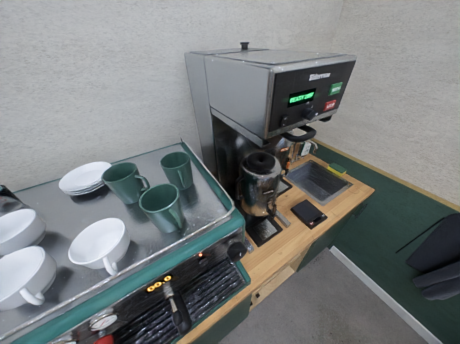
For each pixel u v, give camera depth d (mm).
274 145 555
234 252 393
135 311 356
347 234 1422
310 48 948
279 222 915
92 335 317
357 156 1125
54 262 317
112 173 451
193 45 635
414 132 847
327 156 1318
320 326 1236
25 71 456
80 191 472
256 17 703
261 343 1176
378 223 1166
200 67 509
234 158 757
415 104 809
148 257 309
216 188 507
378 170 1047
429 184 869
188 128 805
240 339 1194
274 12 732
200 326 596
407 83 806
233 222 414
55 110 528
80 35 474
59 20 442
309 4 801
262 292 1313
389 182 1020
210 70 462
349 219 1353
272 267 740
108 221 357
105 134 635
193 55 524
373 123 981
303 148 1328
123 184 413
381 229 1163
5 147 512
